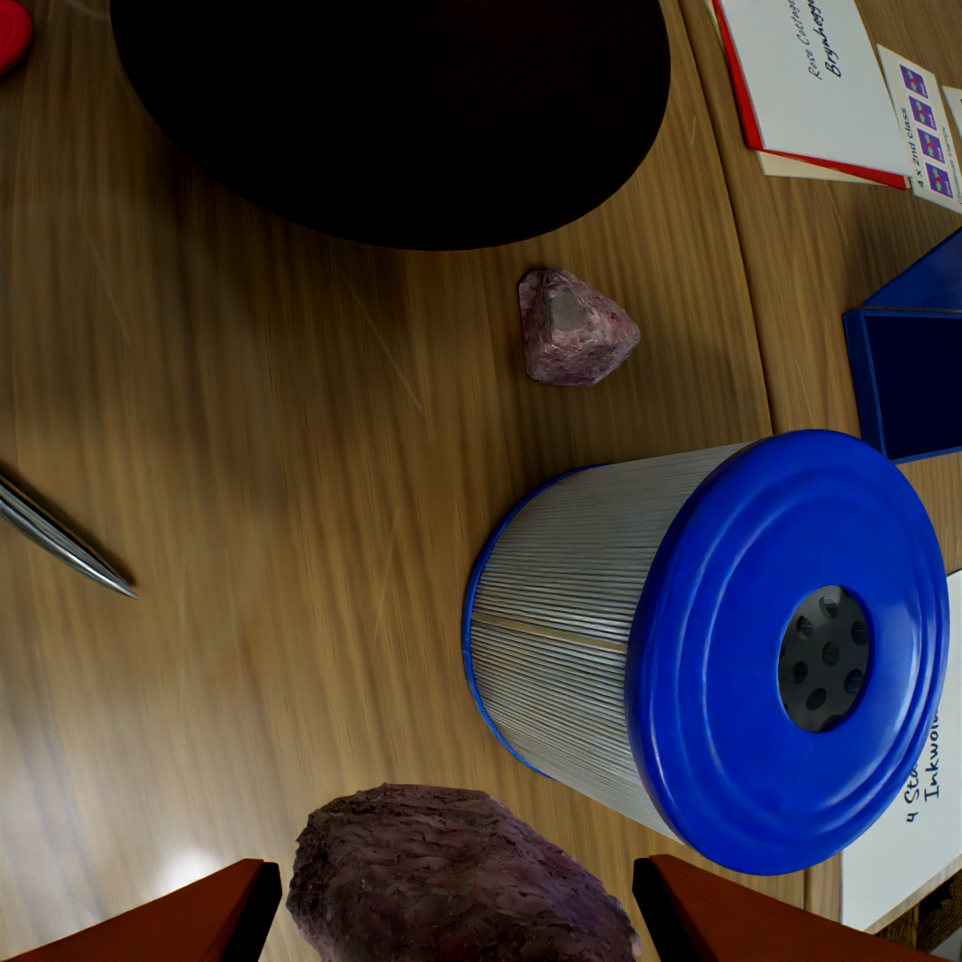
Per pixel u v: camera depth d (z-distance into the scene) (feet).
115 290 0.698
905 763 0.607
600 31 0.830
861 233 1.120
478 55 0.869
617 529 0.611
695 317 0.963
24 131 0.662
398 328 0.811
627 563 0.571
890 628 0.604
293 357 0.766
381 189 0.799
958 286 1.035
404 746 0.776
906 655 0.611
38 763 0.628
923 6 1.338
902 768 0.605
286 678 0.737
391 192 0.797
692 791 0.512
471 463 0.831
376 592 0.780
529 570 0.711
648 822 0.576
